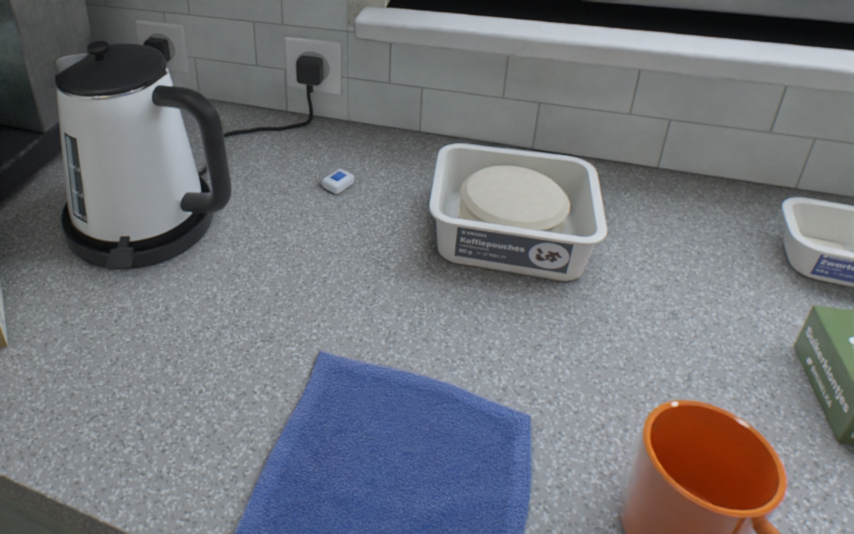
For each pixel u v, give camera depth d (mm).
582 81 821
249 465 524
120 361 622
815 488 472
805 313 616
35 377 611
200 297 690
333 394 573
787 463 491
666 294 651
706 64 713
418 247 737
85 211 725
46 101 895
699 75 722
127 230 722
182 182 744
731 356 581
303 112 1008
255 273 716
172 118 721
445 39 818
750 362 574
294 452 527
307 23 935
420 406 557
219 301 683
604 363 586
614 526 463
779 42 724
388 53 907
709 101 772
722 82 757
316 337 635
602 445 518
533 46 779
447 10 863
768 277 660
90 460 534
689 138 801
